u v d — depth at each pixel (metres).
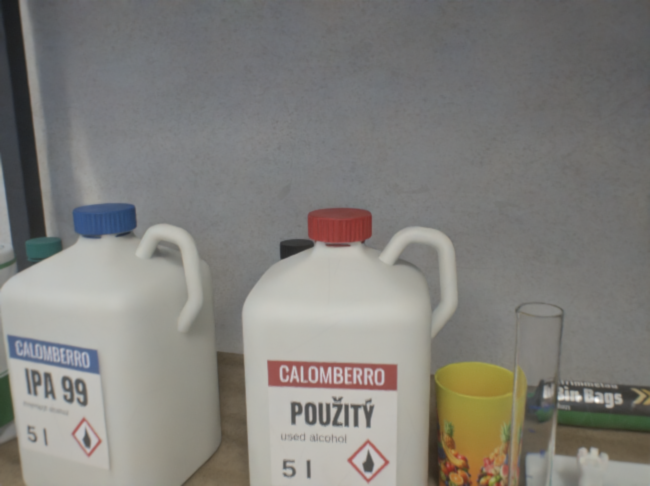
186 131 0.978
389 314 0.513
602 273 0.851
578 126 0.819
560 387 0.744
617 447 0.707
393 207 0.912
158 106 0.982
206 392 0.672
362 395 0.525
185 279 0.625
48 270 0.596
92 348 0.558
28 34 1.019
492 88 0.838
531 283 0.881
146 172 1.014
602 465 0.582
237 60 0.930
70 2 0.985
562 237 0.855
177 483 0.633
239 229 0.990
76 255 0.606
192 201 1.002
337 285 0.536
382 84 0.878
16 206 1.001
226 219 0.993
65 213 1.076
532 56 0.816
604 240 0.841
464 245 0.895
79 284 0.570
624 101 0.798
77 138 1.037
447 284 0.576
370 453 0.537
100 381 0.561
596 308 0.863
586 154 0.824
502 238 0.878
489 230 0.881
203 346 0.659
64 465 0.605
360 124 0.899
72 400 0.580
